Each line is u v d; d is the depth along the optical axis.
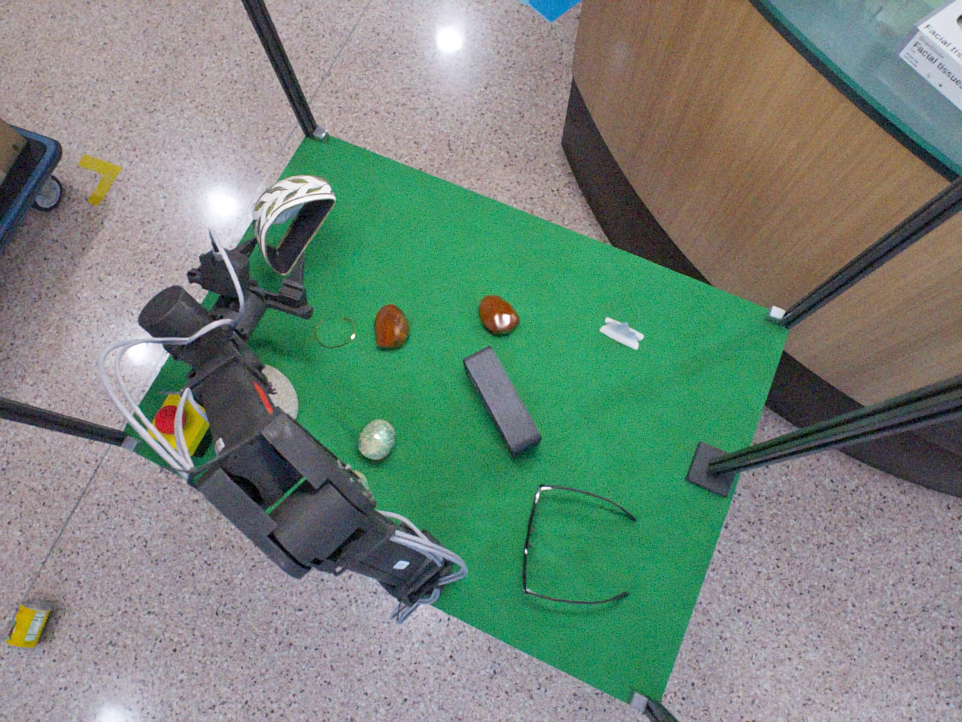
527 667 1.572
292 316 0.943
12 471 1.757
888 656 1.550
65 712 1.572
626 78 1.376
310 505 0.480
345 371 0.915
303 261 0.820
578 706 1.542
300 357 0.924
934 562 1.610
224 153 2.040
